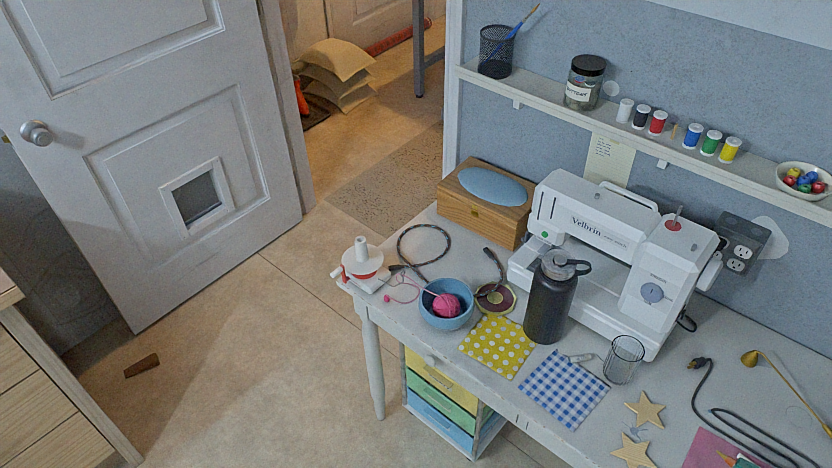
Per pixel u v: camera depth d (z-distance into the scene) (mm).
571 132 1349
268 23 2024
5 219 1746
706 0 985
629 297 1157
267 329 2201
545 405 1143
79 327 2133
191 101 1893
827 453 1071
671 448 1081
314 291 2337
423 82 3366
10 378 1324
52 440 1503
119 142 1776
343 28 3551
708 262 1058
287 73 2211
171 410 1958
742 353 1232
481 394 1283
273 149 2282
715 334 1268
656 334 1171
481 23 1347
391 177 2865
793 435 1097
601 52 1184
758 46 983
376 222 2627
